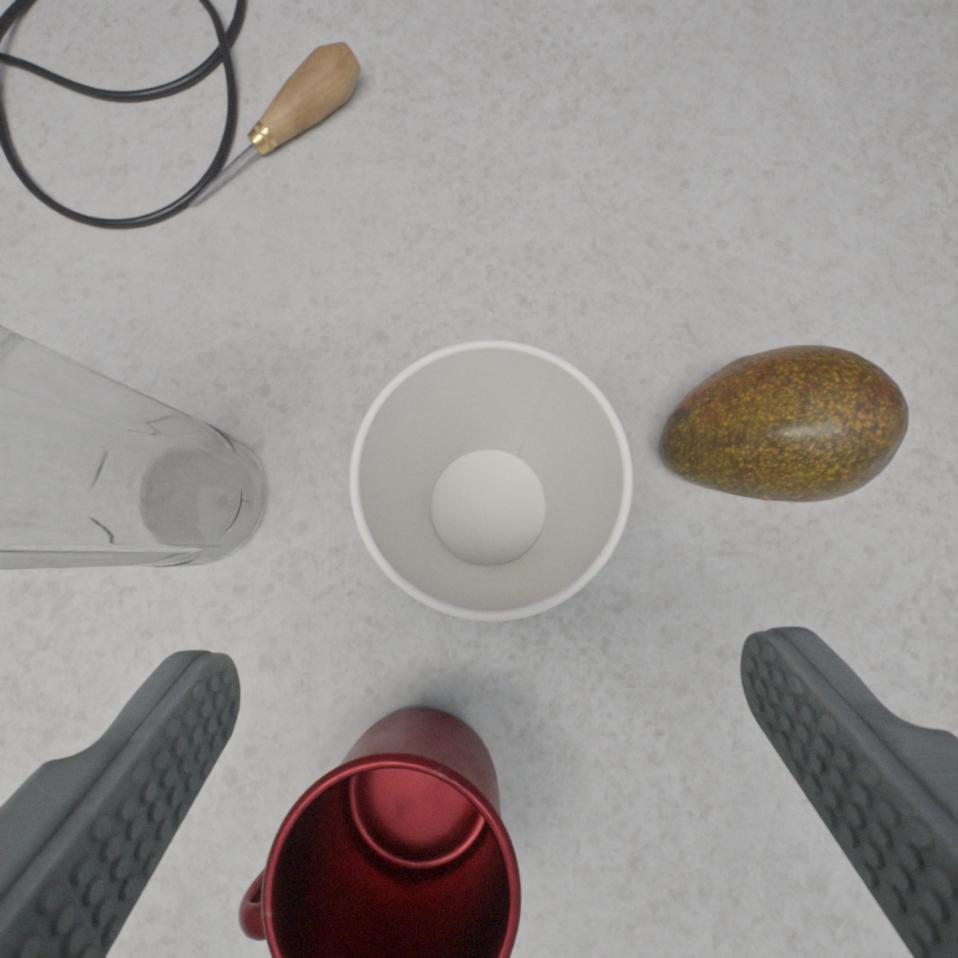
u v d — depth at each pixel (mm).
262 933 176
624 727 246
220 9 313
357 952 185
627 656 251
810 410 193
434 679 251
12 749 251
